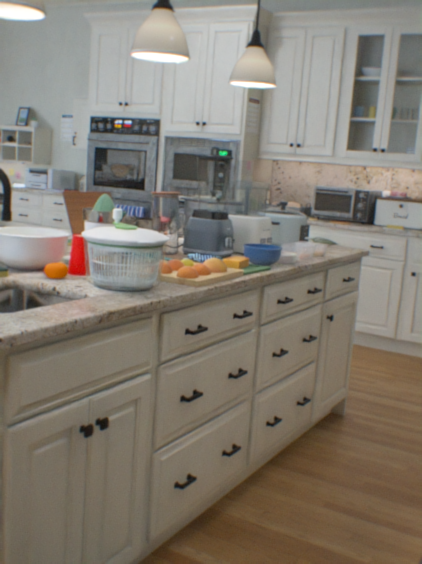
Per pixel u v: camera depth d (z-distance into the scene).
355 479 3.047
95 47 6.287
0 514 1.589
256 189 6.005
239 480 2.917
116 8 6.891
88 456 1.819
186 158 5.930
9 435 1.554
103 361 1.814
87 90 7.170
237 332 2.491
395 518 2.727
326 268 3.254
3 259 2.251
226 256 2.998
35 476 1.645
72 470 1.768
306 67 5.613
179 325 2.121
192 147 5.874
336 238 5.340
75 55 7.202
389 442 3.499
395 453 3.366
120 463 1.951
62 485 1.739
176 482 2.239
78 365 1.726
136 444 2.013
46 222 6.835
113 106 6.254
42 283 2.088
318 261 3.062
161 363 2.102
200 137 5.867
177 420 2.193
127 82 6.153
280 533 2.551
